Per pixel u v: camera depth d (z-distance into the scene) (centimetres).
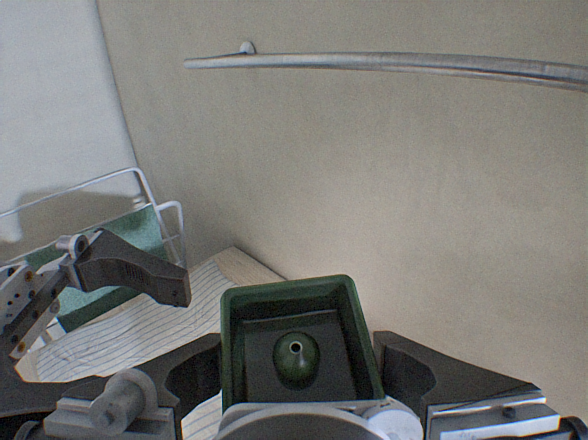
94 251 21.6
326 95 45.8
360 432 6.7
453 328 45.2
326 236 58.5
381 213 47.1
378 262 51.5
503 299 37.7
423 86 35.1
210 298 70.8
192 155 86.2
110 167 121.1
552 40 24.3
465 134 33.8
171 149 95.5
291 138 54.9
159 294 21.0
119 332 63.6
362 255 53.5
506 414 8.8
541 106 27.2
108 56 107.1
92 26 100.4
